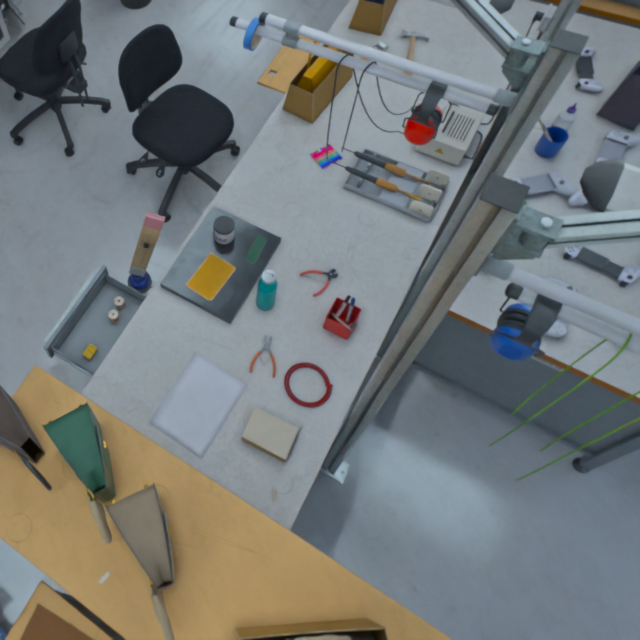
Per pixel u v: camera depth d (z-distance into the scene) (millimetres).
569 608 2554
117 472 1931
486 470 2817
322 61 2799
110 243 3591
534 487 2767
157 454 1943
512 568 2634
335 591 1722
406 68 1783
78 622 2038
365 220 2632
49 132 4047
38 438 2007
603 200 1302
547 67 1542
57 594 2083
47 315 3413
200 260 2590
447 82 1744
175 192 3714
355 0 3264
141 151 3890
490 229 1174
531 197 2602
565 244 1158
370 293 2472
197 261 2590
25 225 3715
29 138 4041
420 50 3051
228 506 1851
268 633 1567
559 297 1239
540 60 1547
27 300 3471
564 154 2685
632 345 1231
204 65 4184
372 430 2946
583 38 1499
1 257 3625
